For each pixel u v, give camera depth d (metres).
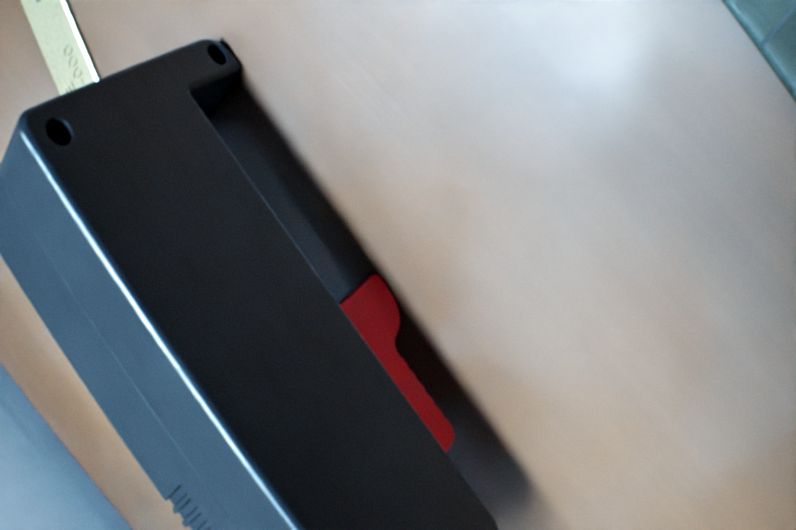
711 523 0.160
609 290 0.154
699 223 0.142
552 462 0.173
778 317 0.141
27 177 0.128
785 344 0.141
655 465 0.162
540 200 0.155
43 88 0.206
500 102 0.152
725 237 0.141
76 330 0.135
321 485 0.133
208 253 0.141
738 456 0.153
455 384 0.178
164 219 0.138
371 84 0.163
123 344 0.130
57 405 0.250
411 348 0.180
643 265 0.150
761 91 0.129
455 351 0.175
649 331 0.153
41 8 0.195
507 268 0.163
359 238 0.176
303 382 0.142
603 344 0.159
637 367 0.157
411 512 0.144
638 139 0.142
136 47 0.187
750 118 0.132
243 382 0.133
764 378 0.145
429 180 0.164
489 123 0.154
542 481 0.176
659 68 0.136
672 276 0.148
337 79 0.166
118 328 0.129
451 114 0.157
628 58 0.138
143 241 0.132
